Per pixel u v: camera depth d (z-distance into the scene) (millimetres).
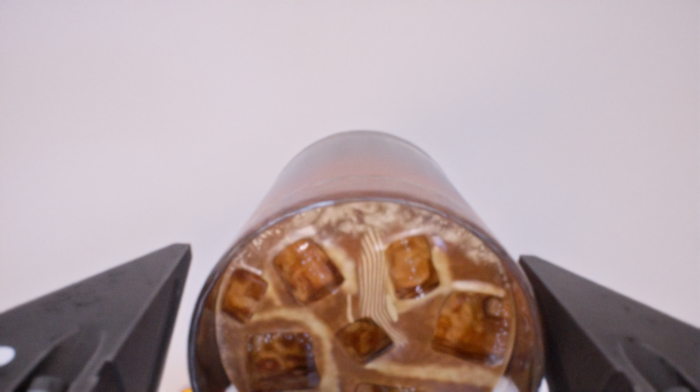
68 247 454
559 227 423
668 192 417
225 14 452
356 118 439
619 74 424
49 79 462
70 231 455
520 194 426
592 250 420
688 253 414
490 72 432
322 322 134
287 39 447
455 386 139
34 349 87
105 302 103
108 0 461
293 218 127
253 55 448
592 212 421
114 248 451
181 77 453
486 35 433
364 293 132
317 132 441
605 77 425
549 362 121
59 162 458
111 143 455
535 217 424
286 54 446
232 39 450
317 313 134
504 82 431
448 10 437
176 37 454
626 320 108
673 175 417
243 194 444
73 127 458
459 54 435
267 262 129
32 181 459
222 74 450
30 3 466
